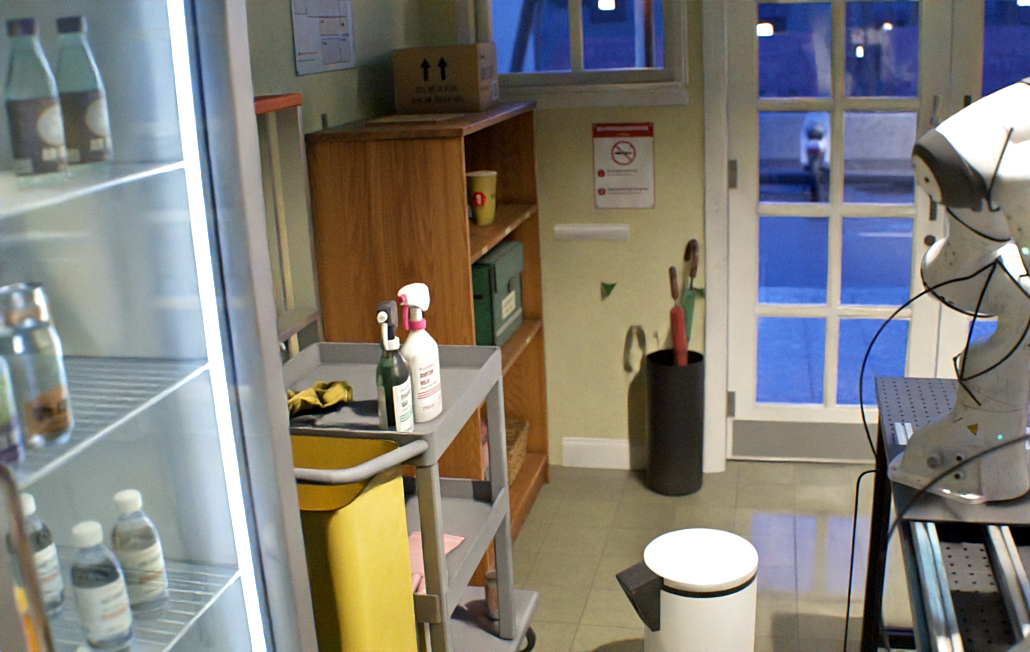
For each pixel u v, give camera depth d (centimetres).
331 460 192.4
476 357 238.7
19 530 77.2
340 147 272.3
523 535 343.3
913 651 264.3
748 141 357.4
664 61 355.9
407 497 252.9
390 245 276.8
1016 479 155.5
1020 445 155.1
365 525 169.4
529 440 378.1
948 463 158.9
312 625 141.9
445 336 280.6
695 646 229.7
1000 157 121.4
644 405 383.3
